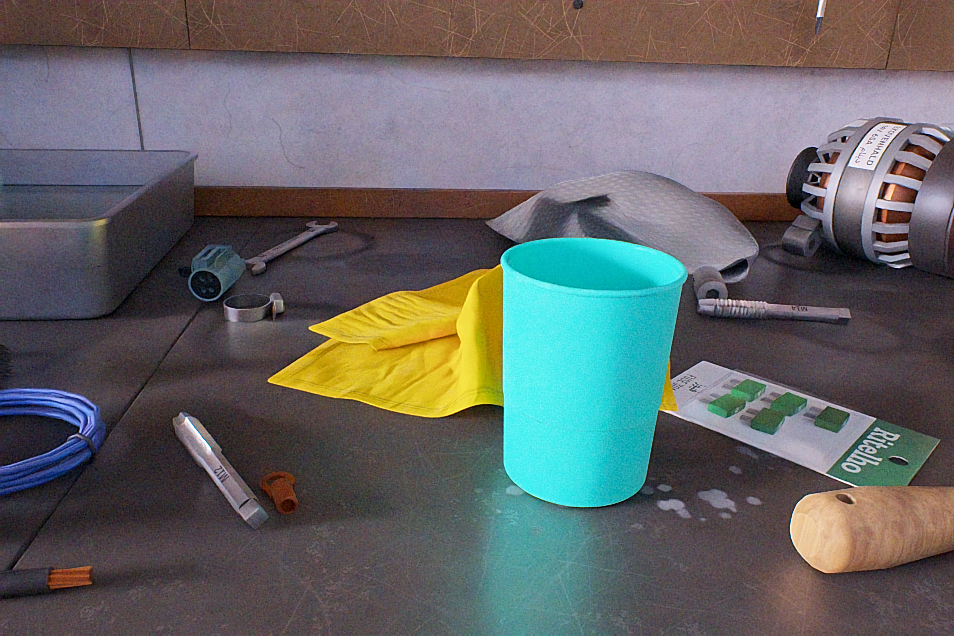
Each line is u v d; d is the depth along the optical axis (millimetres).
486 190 771
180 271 540
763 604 263
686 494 325
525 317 290
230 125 744
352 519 301
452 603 259
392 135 761
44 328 474
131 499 309
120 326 481
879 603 265
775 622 255
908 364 462
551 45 707
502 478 332
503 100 758
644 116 777
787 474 342
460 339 454
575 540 293
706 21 711
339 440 358
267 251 627
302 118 747
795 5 713
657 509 314
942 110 802
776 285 602
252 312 492
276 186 758
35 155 686
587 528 300
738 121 787
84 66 712
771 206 802
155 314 502
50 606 252
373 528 296
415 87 746
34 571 255
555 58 712
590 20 702
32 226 449
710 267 566
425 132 763
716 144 794
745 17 713
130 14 666
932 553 279
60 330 472
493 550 286
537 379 295
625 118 776
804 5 714
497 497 318
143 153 697
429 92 749
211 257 521
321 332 477
